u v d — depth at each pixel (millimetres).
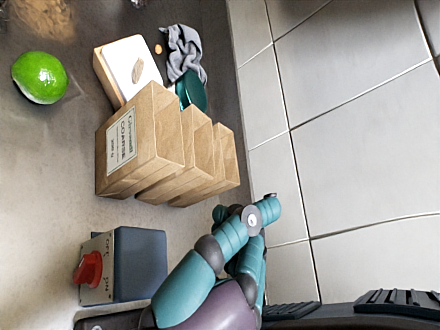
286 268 559
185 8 762
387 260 446
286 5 653
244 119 688
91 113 421
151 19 612
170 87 494
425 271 419
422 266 421
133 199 451
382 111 482
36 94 322
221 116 717
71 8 433
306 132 573
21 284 294
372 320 179
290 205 573
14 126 324
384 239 452
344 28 550
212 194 497
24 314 291
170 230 508
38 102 334
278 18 663
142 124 333
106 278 300
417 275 423
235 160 484
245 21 735
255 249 174
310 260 529
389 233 449
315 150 554
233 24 764
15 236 299
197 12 822
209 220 623
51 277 320
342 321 187
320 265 515
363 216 478
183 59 680
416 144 445
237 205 218
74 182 372
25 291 296
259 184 630
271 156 620
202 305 141
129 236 308
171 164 333
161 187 418
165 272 341
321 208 529
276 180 603
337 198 512
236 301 146
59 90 338
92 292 316
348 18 547
